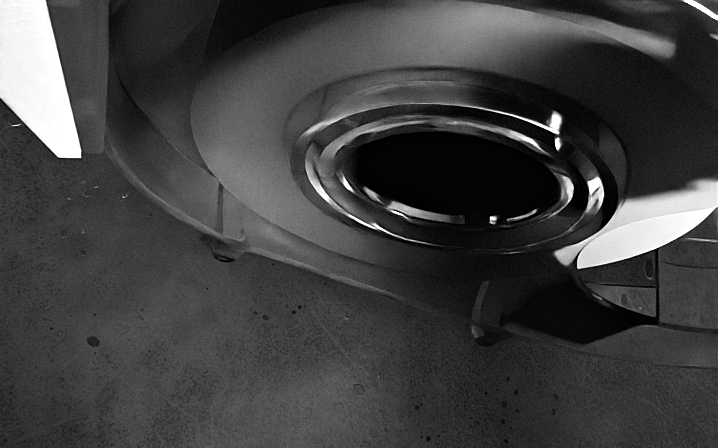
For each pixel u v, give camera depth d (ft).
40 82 0.218
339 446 0.395
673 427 0.480
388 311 0.432
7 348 0.352
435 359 0.433
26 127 0.390
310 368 0.404
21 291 0.363
